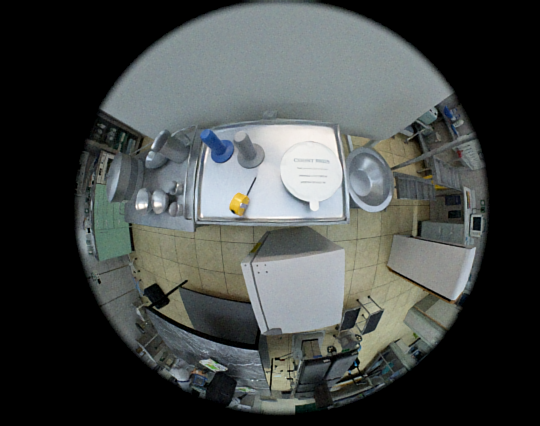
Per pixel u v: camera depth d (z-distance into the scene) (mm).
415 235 1293
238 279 1301
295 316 451
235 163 376
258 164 368
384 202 517
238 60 212
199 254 1314
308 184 317
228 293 1293
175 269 1307
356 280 1285
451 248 413
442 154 870
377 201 562
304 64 245
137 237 1329
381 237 1302
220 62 202
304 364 461
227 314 1060
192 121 464
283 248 619
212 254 1314
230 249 1315
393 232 1302
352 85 302
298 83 335
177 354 477
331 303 452
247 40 143
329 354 509
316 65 243
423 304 1061
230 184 374
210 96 344
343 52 168
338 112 487
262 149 369
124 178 320
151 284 1294
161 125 395
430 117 614
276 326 449
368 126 550
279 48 183
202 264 1309
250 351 497
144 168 463
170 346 484
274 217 368
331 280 457
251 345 547
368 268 1289
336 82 306
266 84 338
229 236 1320
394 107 337
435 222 930
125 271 1129
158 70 121
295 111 510
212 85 292
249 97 399
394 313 1235
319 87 347
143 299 1275
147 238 1327
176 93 260
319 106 463
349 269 1293
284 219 363
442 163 282
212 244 1318
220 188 374
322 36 127
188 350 488
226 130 381
